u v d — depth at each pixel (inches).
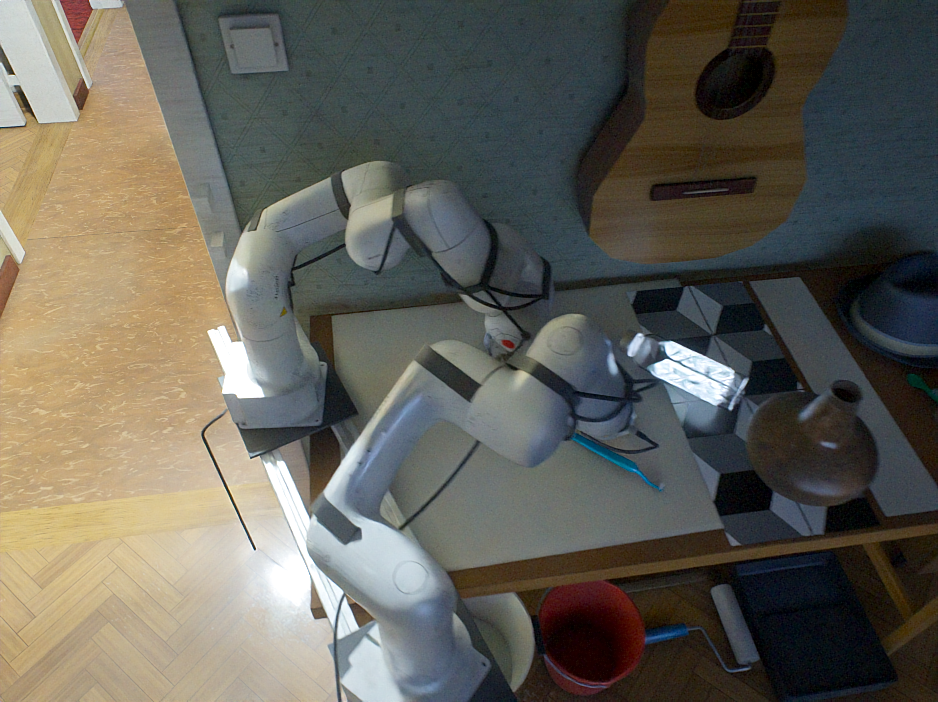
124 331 93.88
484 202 49.42
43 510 76.66
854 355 51.18
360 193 36.29
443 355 28.73
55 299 97.53
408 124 44.12
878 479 44.34
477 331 52.03
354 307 55.04
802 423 40.86
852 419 39.15
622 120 42.86
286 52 39.70
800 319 53.37
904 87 47.49
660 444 45.81
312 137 43.80
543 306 40.04
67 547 73.93
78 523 75.73
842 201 54.34
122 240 105.83
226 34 38.18
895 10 43.27
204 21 37.85
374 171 37.11
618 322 52.89
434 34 40.20
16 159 118.83
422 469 44.27
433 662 29.68
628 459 44.14
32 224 107.89
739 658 66.42
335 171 45.82
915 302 48.89
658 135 41.61
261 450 43.28
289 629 68.82
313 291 53.20
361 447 28.47
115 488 78.55
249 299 37.43
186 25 37.88
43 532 74.99
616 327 52.55
